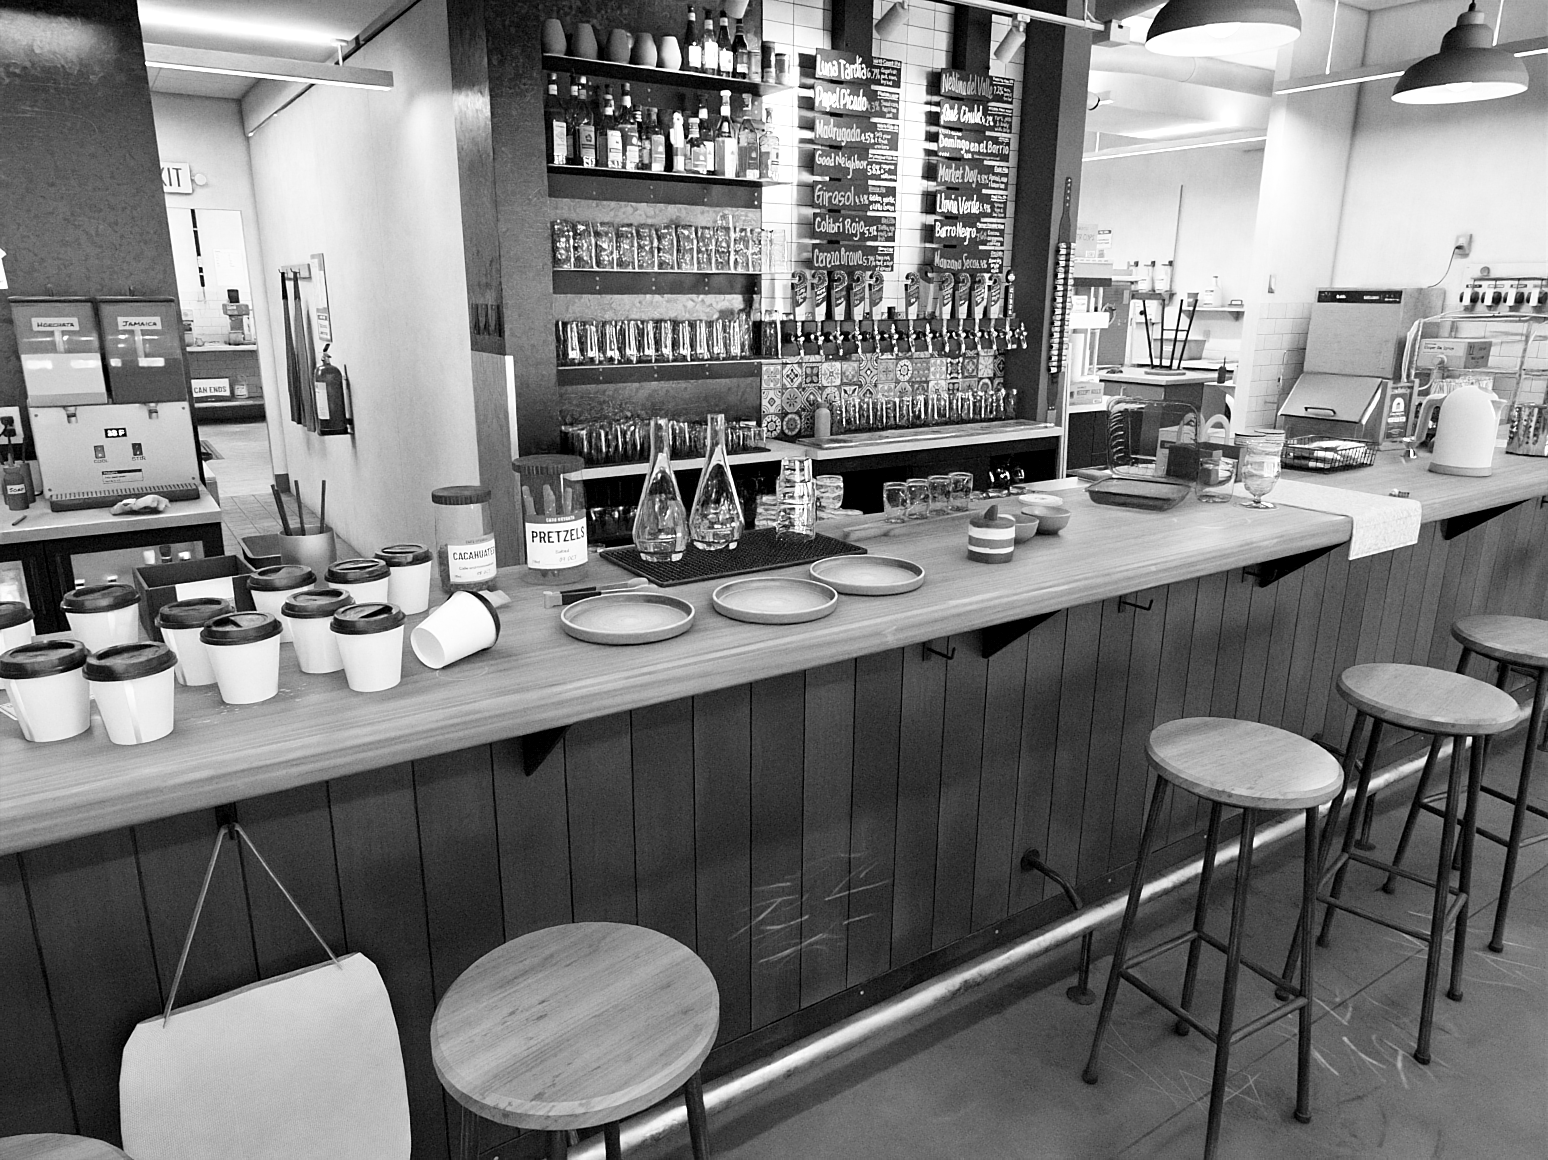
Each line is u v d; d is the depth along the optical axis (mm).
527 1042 1139
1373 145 6700
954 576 1847
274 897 1484
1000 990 2394
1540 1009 2342
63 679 1142
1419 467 3038
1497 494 2750
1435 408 3542
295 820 1475
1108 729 2514
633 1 3892
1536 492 2886
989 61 4758
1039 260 5089
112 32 3218
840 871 2112
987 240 4976
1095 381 6569
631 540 4393
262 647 1250
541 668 1387
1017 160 5108
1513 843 2499
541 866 1717
